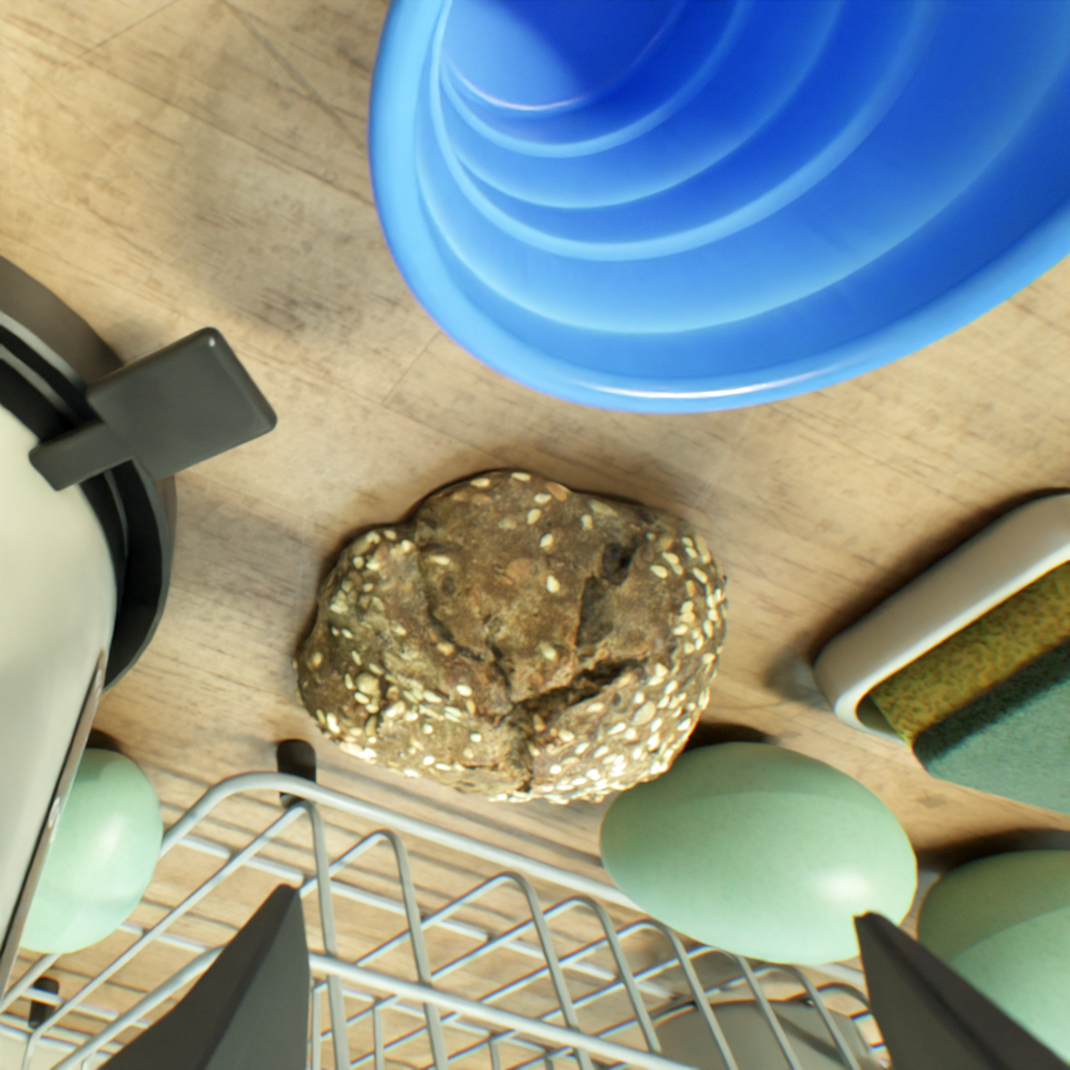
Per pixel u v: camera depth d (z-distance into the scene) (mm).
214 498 222
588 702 196
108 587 189
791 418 194
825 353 99
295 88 159
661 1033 330
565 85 153
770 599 228
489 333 100
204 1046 81
